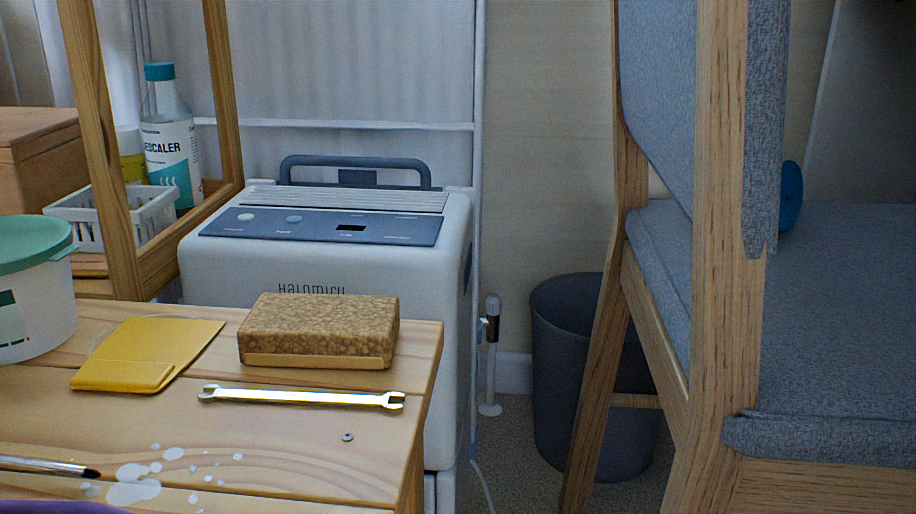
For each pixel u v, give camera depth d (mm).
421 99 1049
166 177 870
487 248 1214
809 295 578
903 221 733
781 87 385
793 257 664
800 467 481
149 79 841
